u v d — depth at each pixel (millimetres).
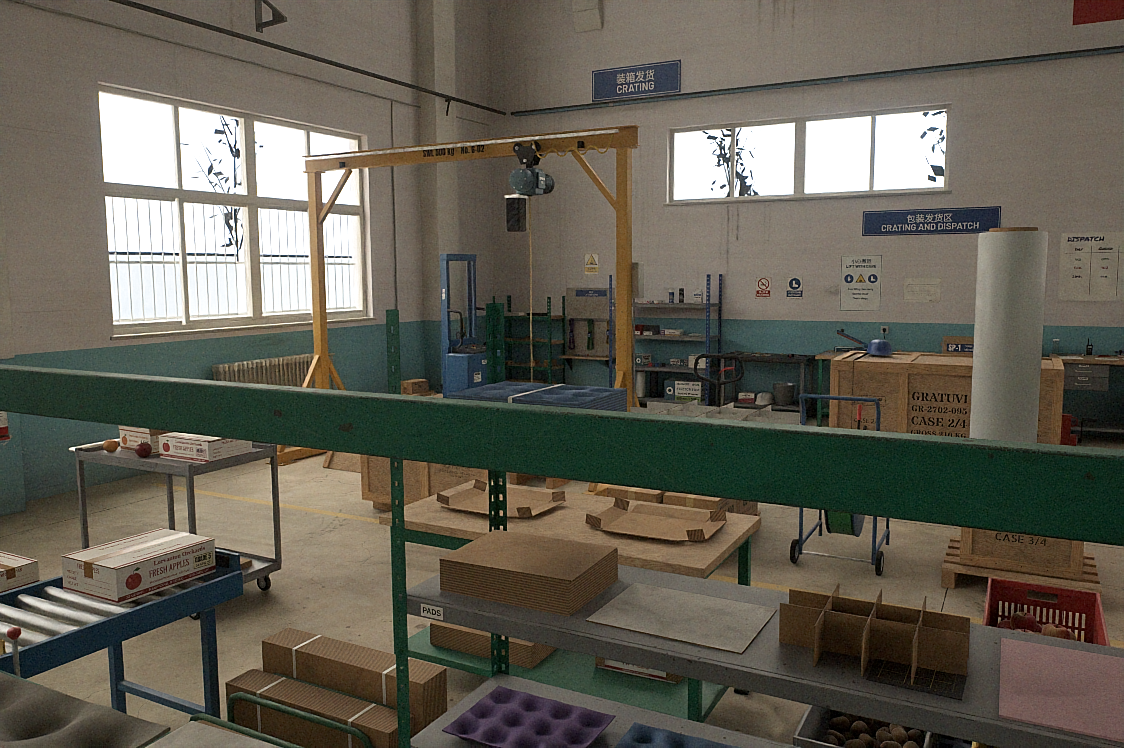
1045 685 1755
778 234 11058
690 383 11402
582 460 629
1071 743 1560
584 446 627
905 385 7454
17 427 6771
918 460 520
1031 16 9518
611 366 11785
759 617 2112
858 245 10612
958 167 10007
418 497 6509
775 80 10885
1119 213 9316
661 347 11970
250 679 2947
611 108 11969
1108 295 9426
